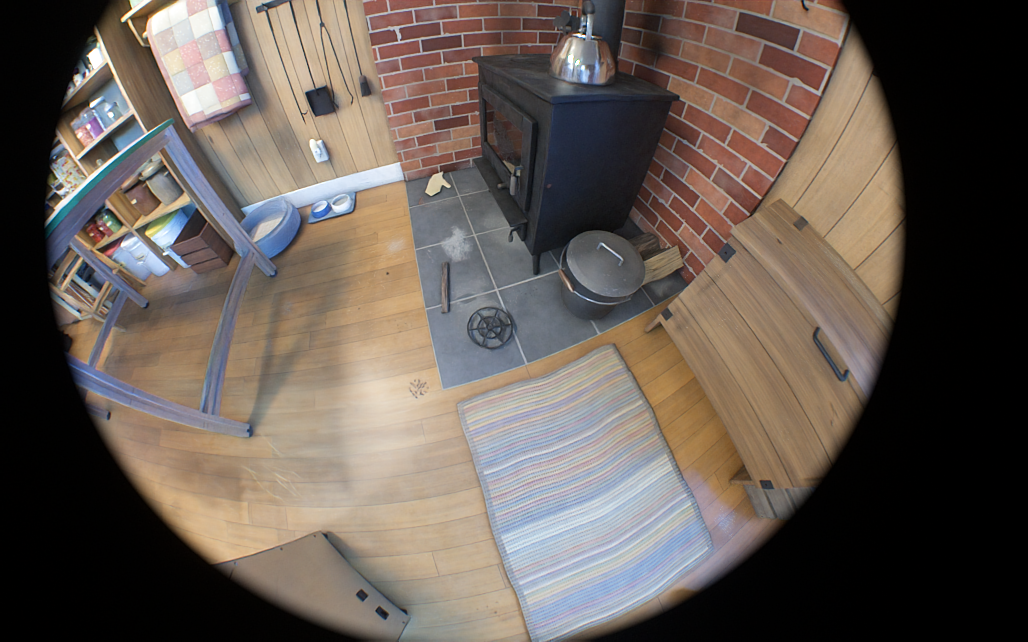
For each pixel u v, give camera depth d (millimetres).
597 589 254
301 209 1489
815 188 385
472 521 453
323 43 926
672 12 629
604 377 725
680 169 871
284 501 434
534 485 516
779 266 330
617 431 594
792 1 243
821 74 261
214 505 343
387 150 1464
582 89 555
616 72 747
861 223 254
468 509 480
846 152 270
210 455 472
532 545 385
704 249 827
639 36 825
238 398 661
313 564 251
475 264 1112
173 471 366
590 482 499
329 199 1515
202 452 469
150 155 437
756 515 250
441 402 720
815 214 396
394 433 645
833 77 244
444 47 1110
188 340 802
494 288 1020
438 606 256
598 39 534
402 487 524
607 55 543
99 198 260
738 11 407
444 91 1275
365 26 964
